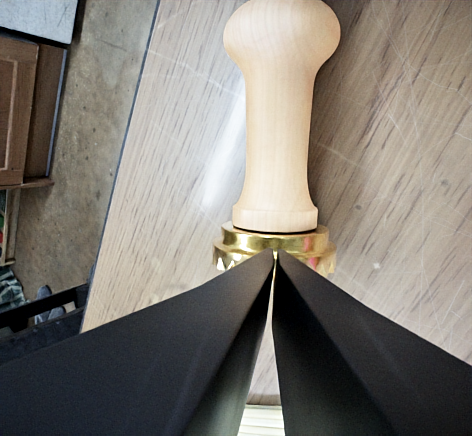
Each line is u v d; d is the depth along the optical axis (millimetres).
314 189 159
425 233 135
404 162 136
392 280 145
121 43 1241
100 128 1387
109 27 1264
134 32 1196
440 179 129
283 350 69
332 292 59
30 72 1309
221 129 182
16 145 1415
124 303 257
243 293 55
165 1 190
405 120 133
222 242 140
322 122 152
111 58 1284
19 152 1441
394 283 145
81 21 1349
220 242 142
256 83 127
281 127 126
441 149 128
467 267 129
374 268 149
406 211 138
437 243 134
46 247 1801
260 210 129
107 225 253
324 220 159
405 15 127
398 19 128
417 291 140
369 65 137
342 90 145
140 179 225
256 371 196
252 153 134
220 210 192
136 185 228
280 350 72
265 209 129
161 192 215
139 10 1167
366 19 135
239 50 126
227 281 61
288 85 123
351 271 155
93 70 1354
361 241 150
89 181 1487
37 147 1560
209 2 174
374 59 136
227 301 51
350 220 152
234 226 142
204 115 187
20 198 1881
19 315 1184
